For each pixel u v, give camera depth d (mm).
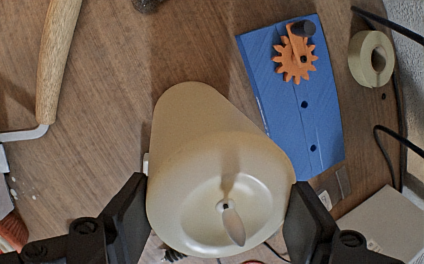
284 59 214
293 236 97
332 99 247
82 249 57
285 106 238
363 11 176
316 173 272
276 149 104
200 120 116
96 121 227
